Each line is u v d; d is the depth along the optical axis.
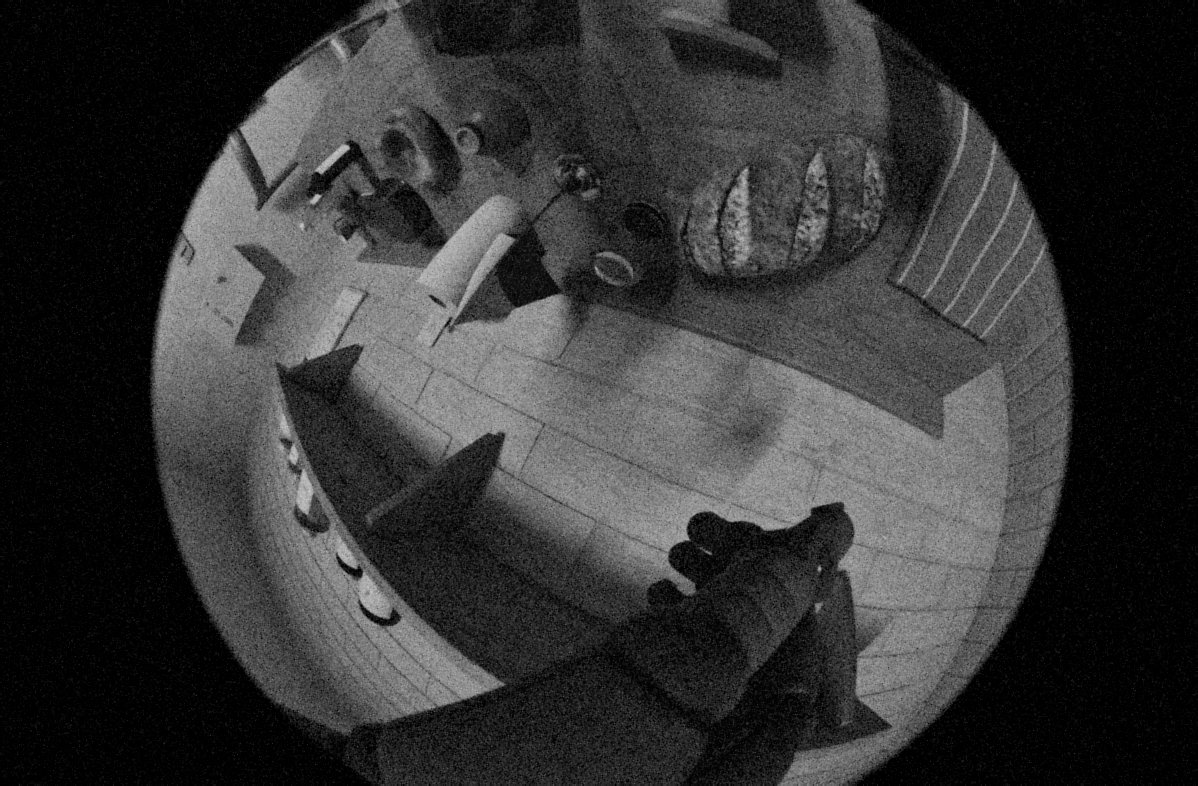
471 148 0.277
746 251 0.276
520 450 0.441
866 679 0.171
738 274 0.332
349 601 0.367
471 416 0.477
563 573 0.366
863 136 0.110
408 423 0.497
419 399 0.518
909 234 0.173
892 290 0.254
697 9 0.073
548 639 0.231
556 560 0.372
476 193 0.448
